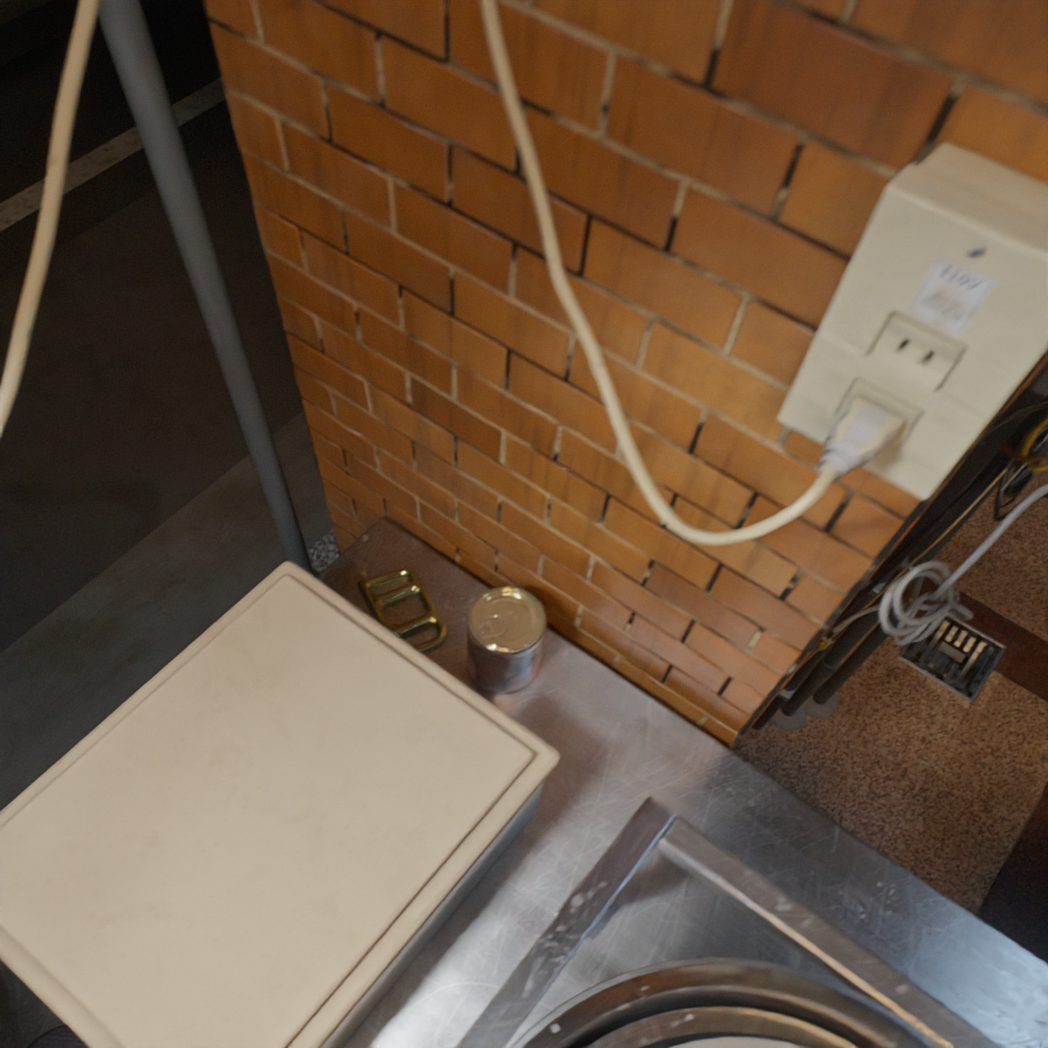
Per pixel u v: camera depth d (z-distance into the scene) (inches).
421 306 30.53
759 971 20.74
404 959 31.42
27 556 87.12
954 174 15.92
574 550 36.04
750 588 30.41
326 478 46.79
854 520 25.05
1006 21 14.68
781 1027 20.75
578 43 19.75
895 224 16.01
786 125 18.24
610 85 20.07
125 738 30.49
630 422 28.07
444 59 22.42
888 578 50.90
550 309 26.62
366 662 32.16
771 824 36.97
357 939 27.63
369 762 30.37
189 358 100.10
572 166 22.30
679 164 20.37
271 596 33.32
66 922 27.59
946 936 35.05
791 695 65.27
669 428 27.11
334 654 32.27
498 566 41.47
